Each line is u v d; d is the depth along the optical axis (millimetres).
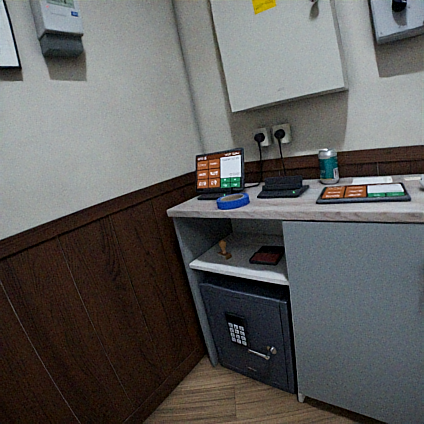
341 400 790
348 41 778
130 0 926
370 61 761
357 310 663
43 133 705
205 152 1299
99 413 820
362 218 584
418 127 741
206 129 1250
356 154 888
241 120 1124
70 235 780
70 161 777
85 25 786
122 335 923
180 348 1170
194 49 1138
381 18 645
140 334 990
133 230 977
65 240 767
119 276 923
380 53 734
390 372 651
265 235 1201
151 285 1043
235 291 984
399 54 703
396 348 621
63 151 758
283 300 868
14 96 631
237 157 979
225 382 1116
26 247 667
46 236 714
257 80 911
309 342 796
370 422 784
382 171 857
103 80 859
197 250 1117
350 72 811
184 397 1070
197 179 1105
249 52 891
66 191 769
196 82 1194
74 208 790
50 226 724
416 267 539
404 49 689
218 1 883
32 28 650
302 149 1008
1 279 613
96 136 848
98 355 838
